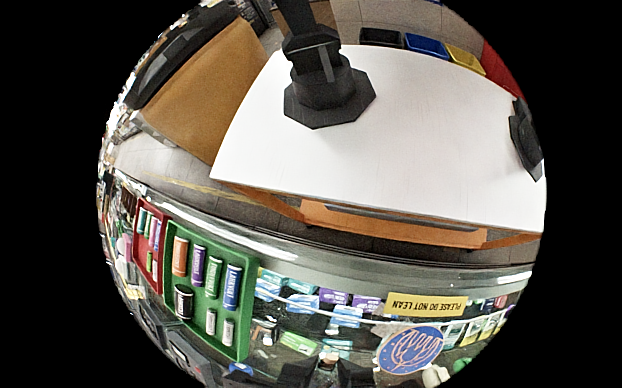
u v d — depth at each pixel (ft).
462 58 2.632
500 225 0.759
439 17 1.839
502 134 0.887
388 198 0.999
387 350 0.478
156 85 1.573
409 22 2.491
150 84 1.448
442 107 1.070
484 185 0.862
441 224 2.395
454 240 2.543
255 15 6.265
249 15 5.880
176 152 5.943
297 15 0.552
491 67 1.871
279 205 2.336
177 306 0.604
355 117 1.151
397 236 2.853
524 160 0.744
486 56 1.852
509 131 0.867
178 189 5.273
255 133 1.337
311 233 3.878
